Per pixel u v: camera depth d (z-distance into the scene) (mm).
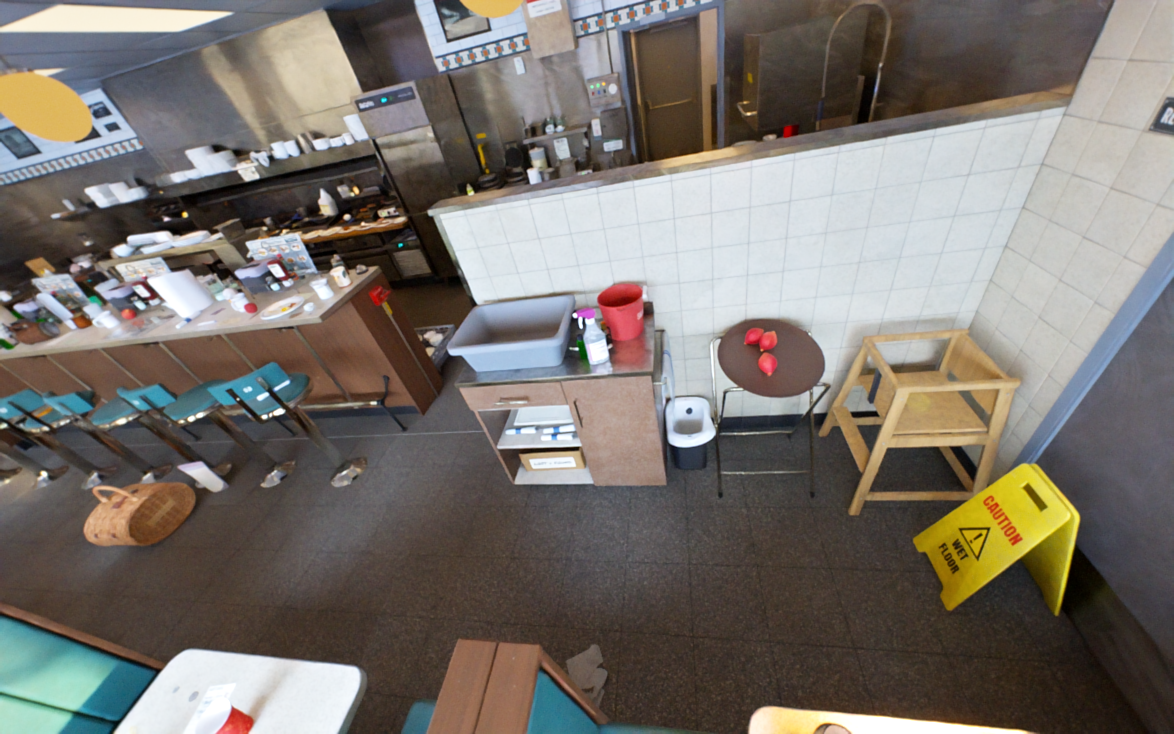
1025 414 1622
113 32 2930
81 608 2415
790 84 2684
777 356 1786
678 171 1625
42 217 6091
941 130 1446
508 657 831
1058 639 1478
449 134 4231
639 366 1722
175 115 4478
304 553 2412
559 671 930
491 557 2161
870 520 1930
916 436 1681
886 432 1683
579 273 1979
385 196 5142
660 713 1533
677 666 1635
